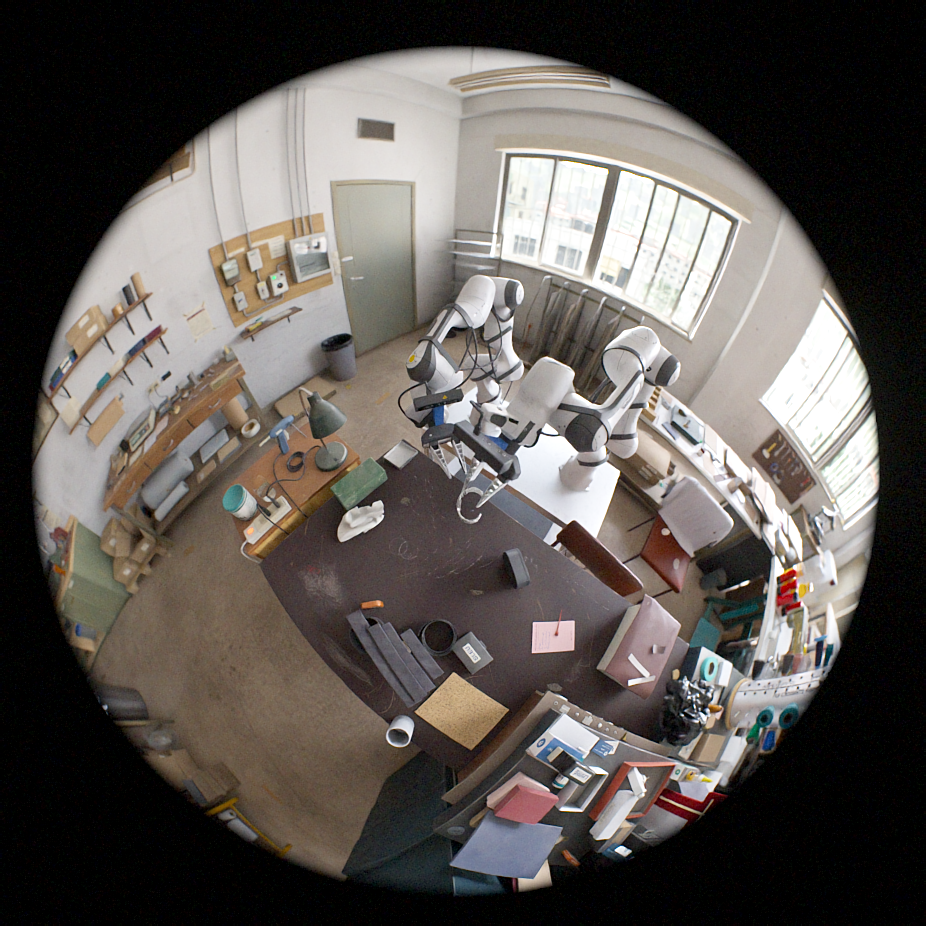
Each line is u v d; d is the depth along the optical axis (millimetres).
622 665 465
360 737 800
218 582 1188
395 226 1900
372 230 1765
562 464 1110
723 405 1594
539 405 433
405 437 2065
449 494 907
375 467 883
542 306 2610
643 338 426
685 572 1004
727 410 1649
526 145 998
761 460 1461
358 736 802
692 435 1187
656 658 457
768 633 410
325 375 2602
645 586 1378
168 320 815
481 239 2363
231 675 829
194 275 790
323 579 692
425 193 1742
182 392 1179
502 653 600
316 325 2115
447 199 1979
